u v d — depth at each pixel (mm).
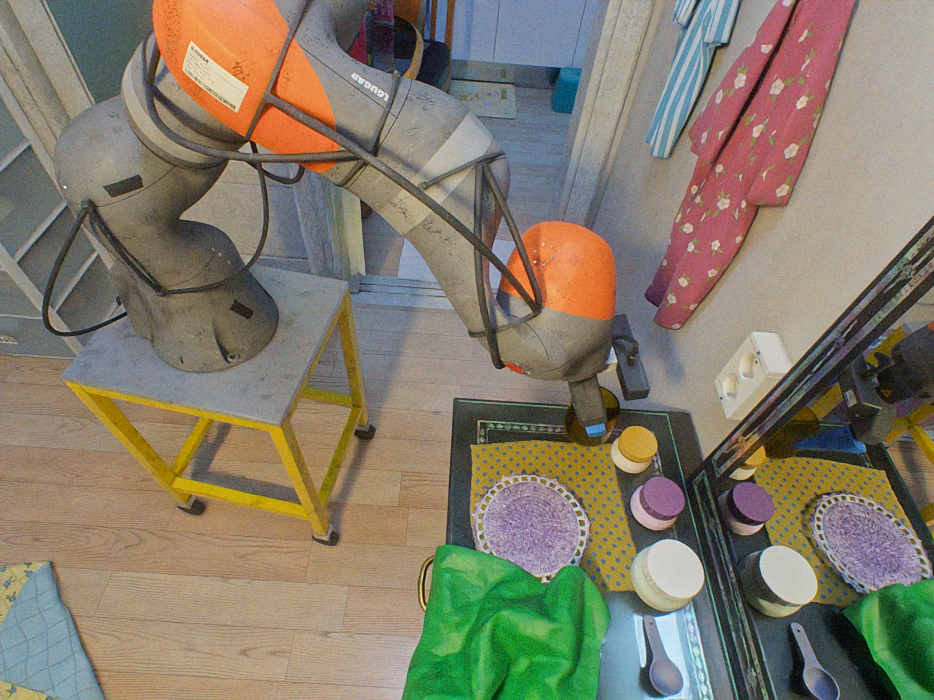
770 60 705
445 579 711
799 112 613
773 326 719
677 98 974
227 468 1544
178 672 1214
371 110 427
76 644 1210
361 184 473
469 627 671
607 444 862
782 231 713
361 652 1264
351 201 1607
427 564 807
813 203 654
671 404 1026
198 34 375
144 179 684
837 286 603
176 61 395
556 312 519
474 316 525
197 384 936
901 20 535
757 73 669
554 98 3083
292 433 970
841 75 618
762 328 744
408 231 505
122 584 1326
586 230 531
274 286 1104
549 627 610
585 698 606
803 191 674
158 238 749
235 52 380
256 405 916
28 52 1373
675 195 1074
